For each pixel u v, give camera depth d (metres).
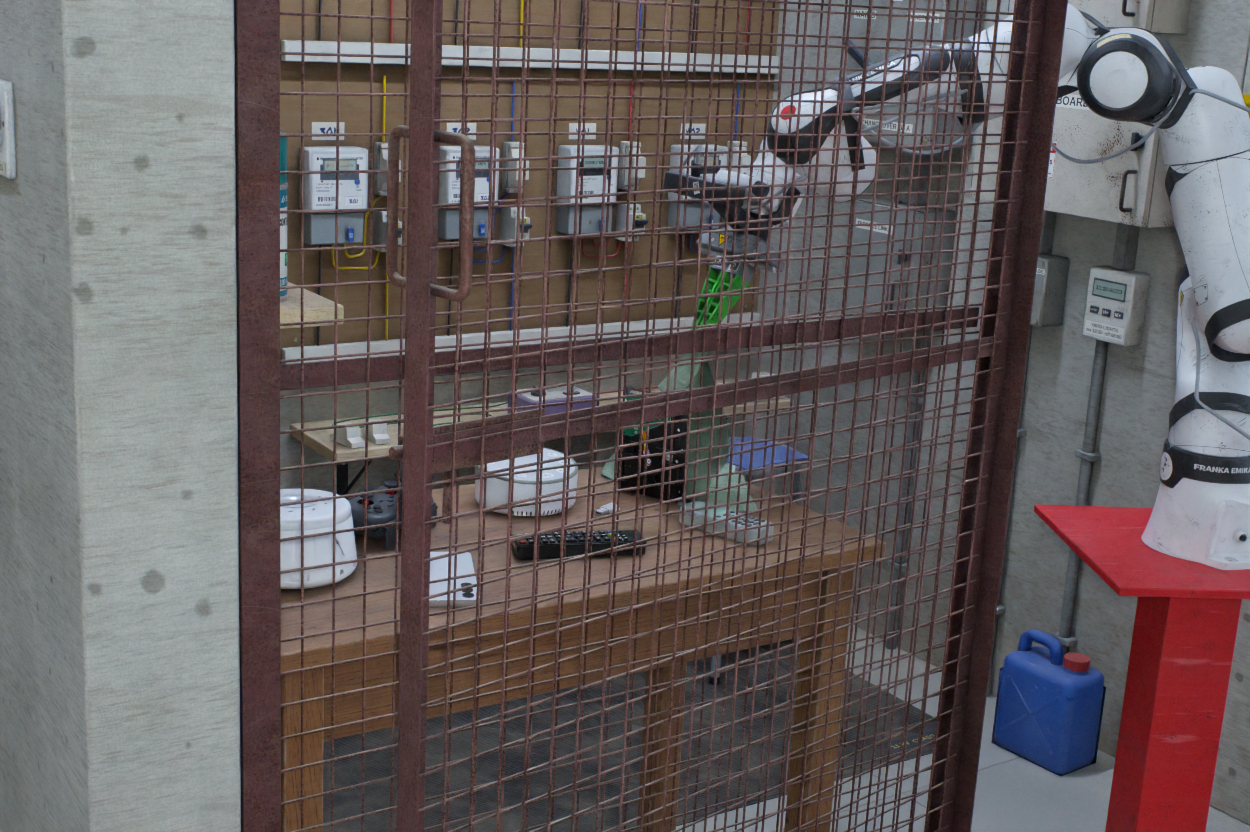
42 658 1.627
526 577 1.920
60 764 1.607
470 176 1.321
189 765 1.573
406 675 1.463
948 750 2.158
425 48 1.317
